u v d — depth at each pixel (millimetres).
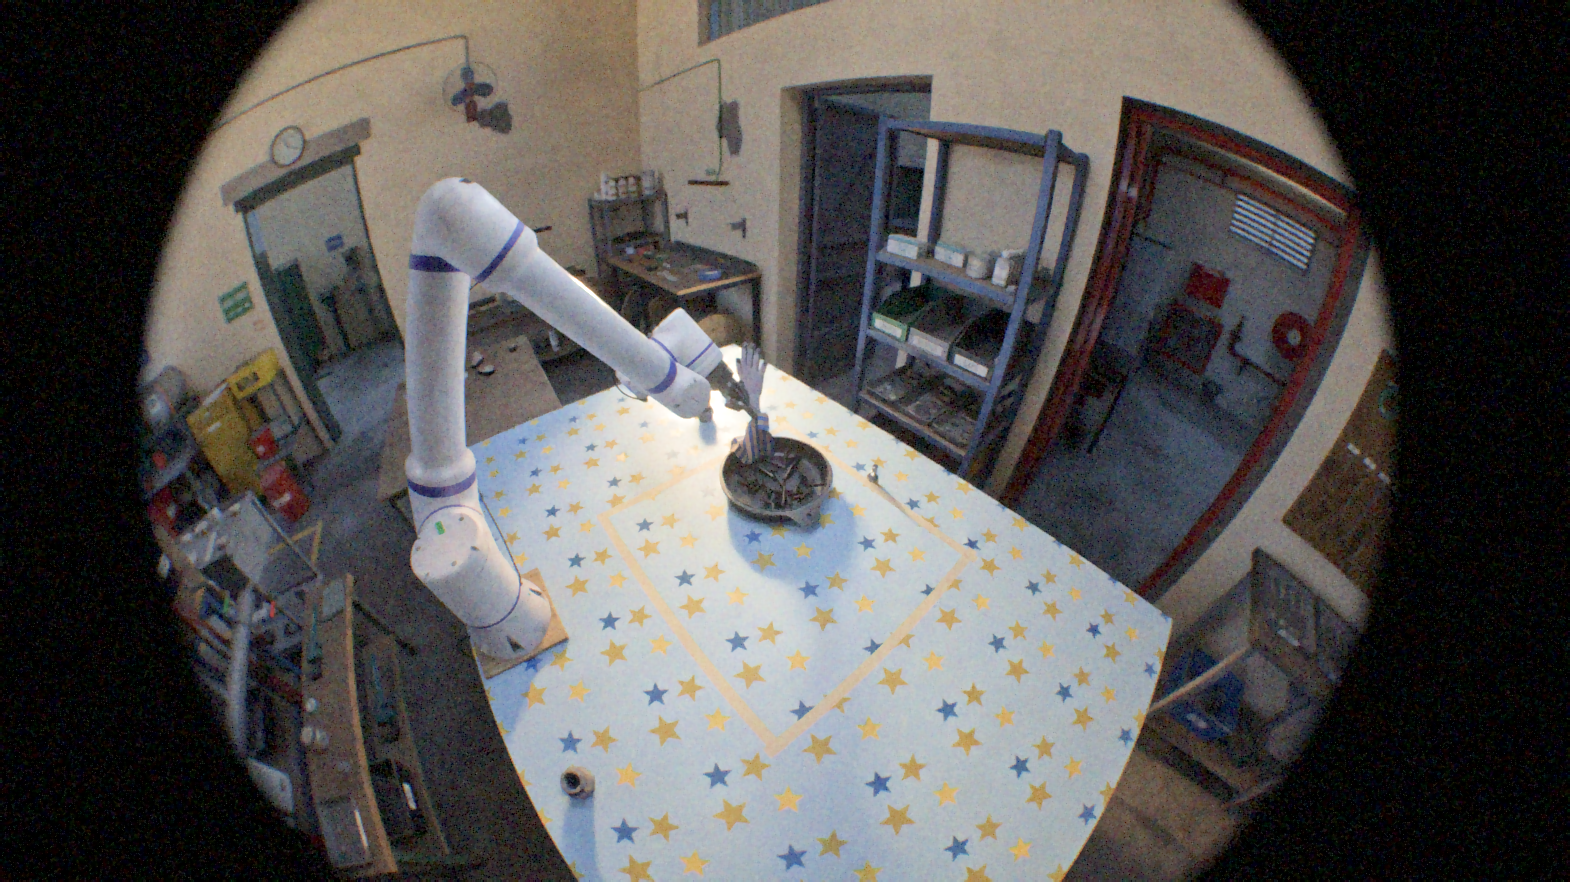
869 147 2335
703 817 458
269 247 2601
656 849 402
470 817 765
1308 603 472
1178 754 789
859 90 1595
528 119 2409
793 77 1669
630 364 729
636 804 465
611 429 1299
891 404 1591
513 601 639
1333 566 440
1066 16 671
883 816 453
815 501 986
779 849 415
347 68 1153
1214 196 2355
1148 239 1643
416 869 426
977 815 426
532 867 679
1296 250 1723
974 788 469
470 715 1112
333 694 621
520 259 484
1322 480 498
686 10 1936
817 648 731
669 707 623
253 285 1384
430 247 408
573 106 2574
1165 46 487
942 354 1294
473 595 549
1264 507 723
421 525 594
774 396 1464
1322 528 494
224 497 1340
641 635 742
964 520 992
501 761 992
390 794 611
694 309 2900
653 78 2579
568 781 458
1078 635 684
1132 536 1840
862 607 805
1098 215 982
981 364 1187
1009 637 712
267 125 891
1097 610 725
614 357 702
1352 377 364
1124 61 628
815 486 1059
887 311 1518
